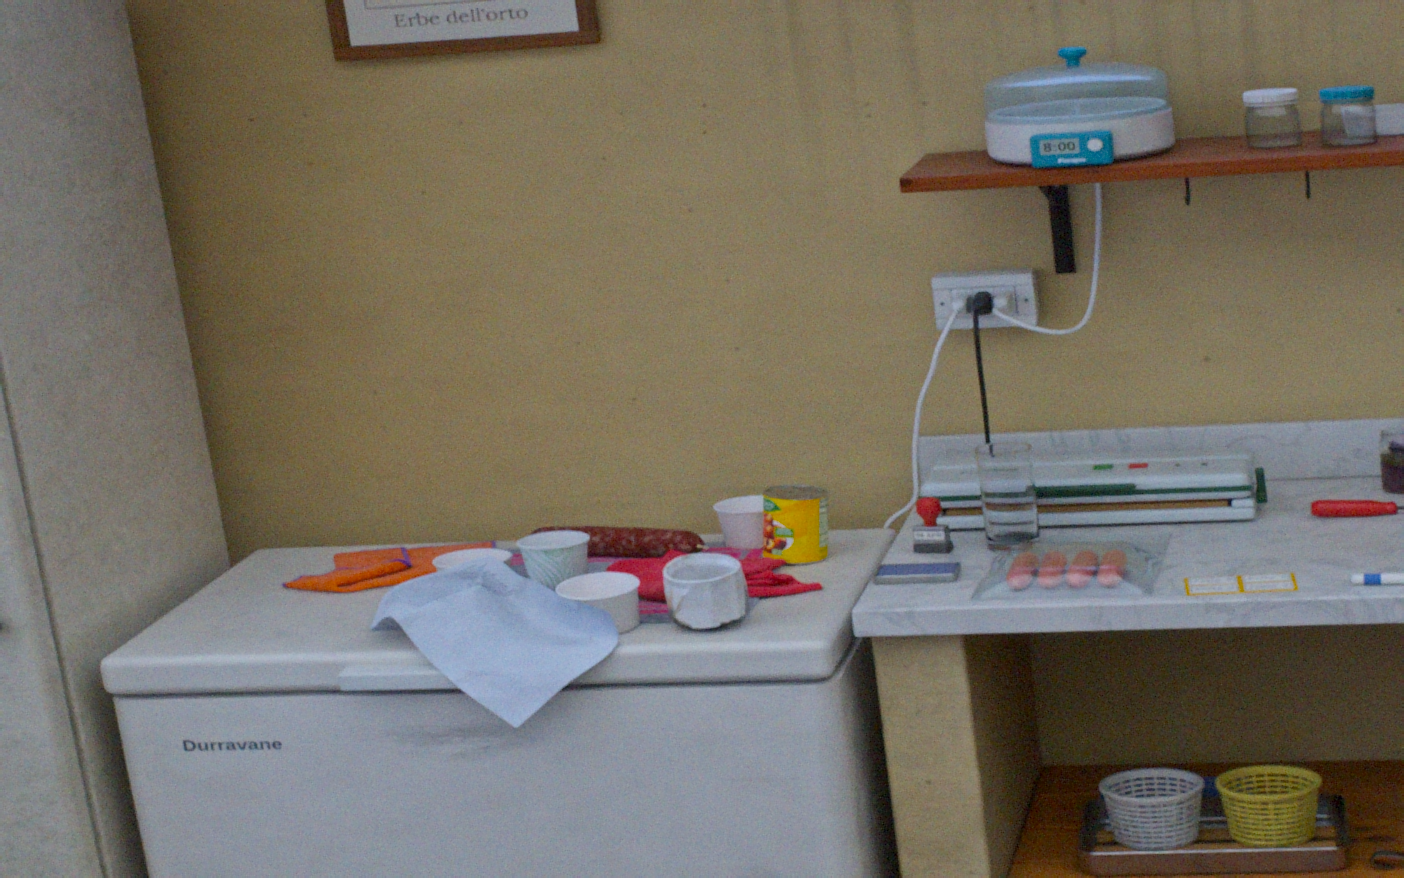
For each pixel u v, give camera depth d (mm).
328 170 3980
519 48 3859
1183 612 3323
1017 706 3835
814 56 3812
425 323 4022
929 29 3776
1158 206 3791
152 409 3837
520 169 3930
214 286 4062
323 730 3522
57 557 3540
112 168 3765
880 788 3623
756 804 3449
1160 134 3577
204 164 4009
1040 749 4033
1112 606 3336
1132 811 3704
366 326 4038
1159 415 3875
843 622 3469
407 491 4102
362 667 3477
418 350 4035
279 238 4023
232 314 4069
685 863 3489
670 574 3452
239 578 3887
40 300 3541
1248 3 3693
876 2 3777
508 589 3585
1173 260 3809
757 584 3589
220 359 4092
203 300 4071
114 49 3795
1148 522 3664
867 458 3966
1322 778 3878
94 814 3603
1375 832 3667
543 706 3461
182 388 3935
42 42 3592
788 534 3703
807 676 3387
